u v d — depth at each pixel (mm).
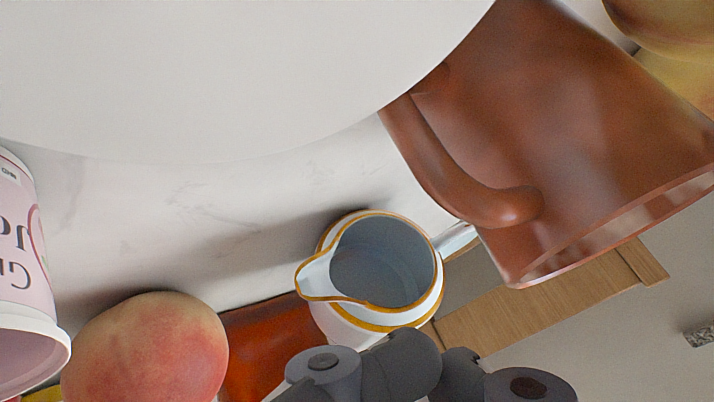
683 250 605
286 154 173
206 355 206
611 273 554
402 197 261
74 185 139
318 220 239
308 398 68
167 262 209
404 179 240
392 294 277
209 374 207
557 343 693
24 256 101
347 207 241
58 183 136
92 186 143
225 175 168
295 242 252
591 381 654
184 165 153
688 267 598
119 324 194
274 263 267
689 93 186
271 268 272
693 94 185
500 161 119
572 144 105
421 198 275
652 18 107
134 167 144
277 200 202
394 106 103
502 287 632
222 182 172
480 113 125
